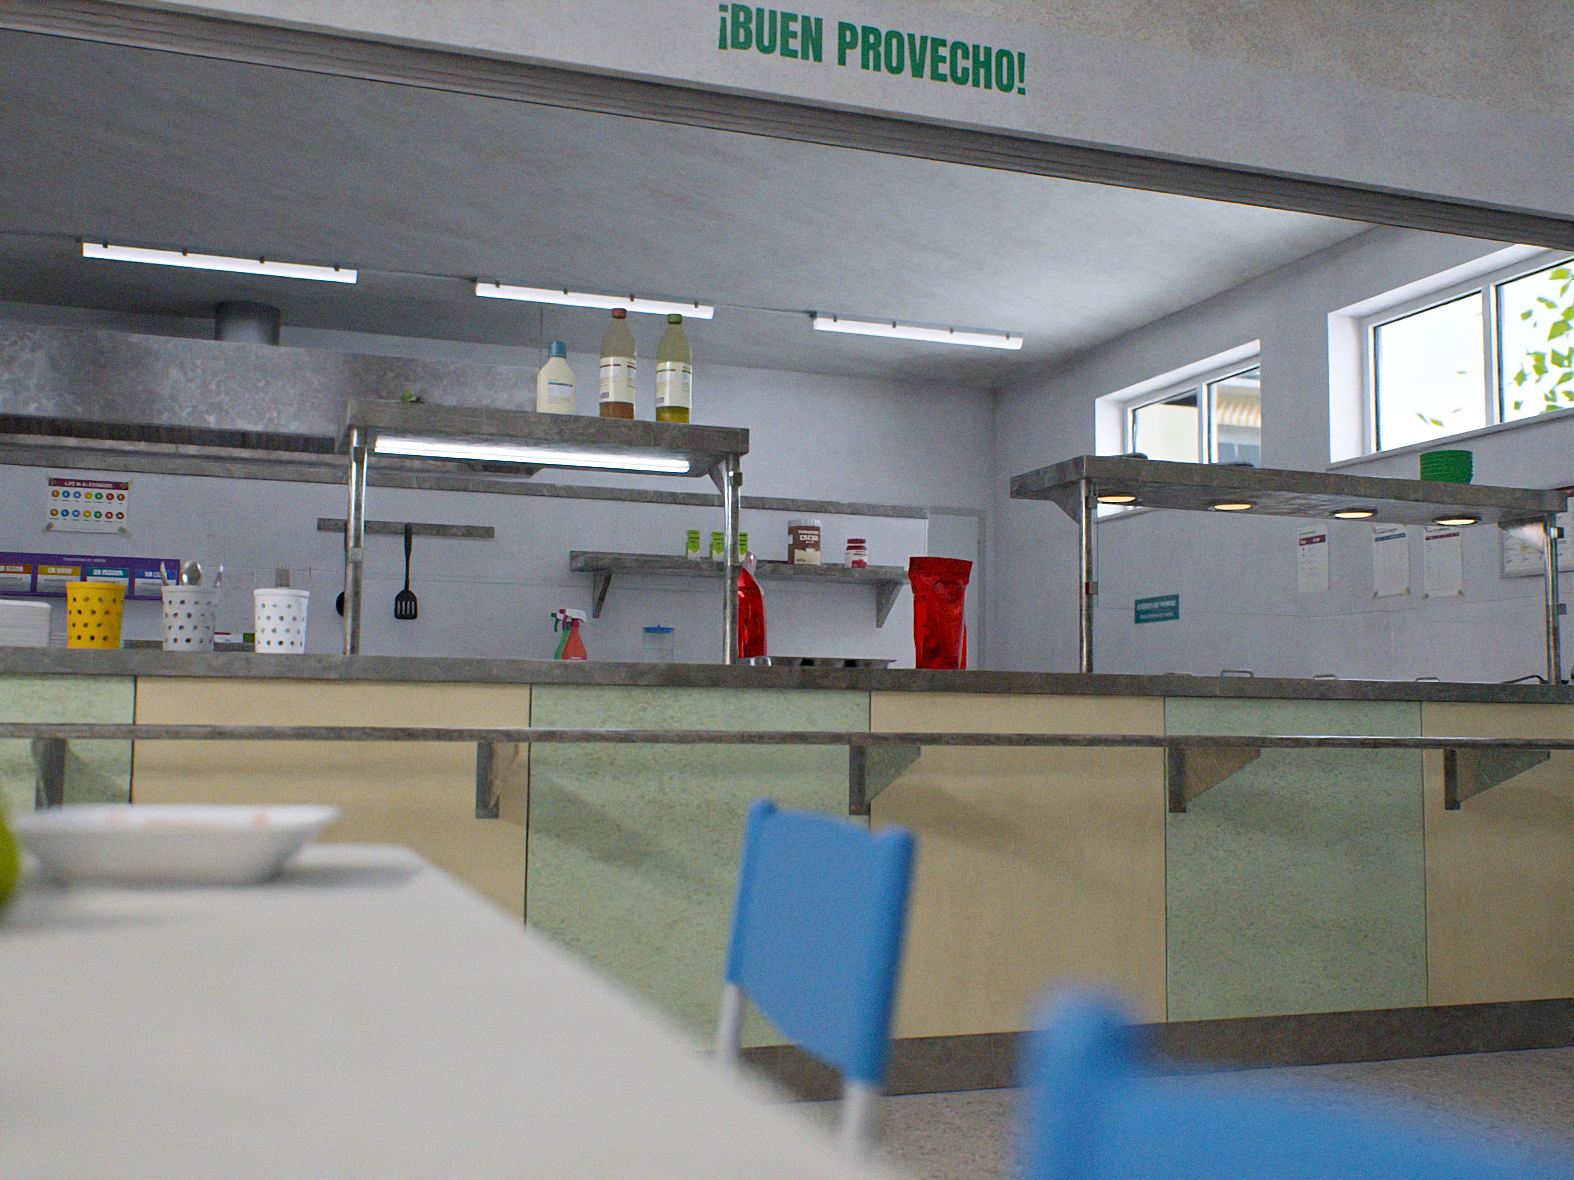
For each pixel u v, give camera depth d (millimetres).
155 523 5253
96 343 7447
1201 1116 313
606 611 5741
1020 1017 3330
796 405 9667
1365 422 7068
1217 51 3696
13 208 6742
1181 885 3485
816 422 9702
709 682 3144
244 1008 586
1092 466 3697
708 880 3127
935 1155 2800
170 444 8313
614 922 3058
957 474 9995
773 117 3386
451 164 6161
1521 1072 3538
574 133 5825
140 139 5928
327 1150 392
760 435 9573
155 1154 387
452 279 7674
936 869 3292
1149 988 3438
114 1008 582
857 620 6066
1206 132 3646
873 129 3463
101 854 988
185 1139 401
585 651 5376
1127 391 8725
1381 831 3674
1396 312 6907
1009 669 9796
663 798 3110
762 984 1217
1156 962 3449
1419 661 6442
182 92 5480
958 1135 2942
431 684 2978
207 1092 452
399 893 990
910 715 3300
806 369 9618
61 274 7735
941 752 3317
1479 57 3962
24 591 5070
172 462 5279
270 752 2873
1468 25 3959
